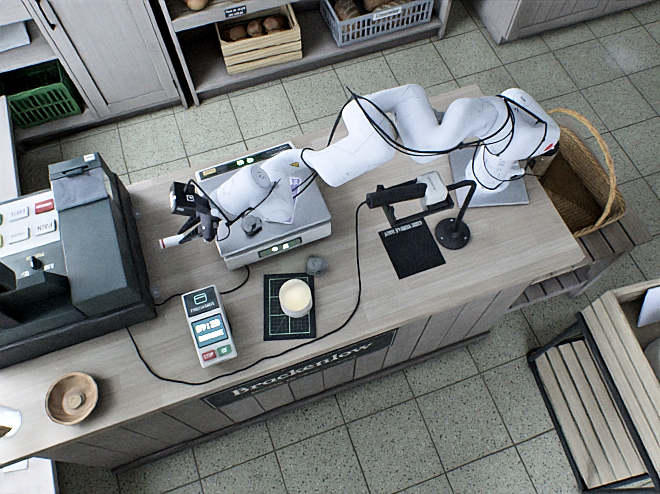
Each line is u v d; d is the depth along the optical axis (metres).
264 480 2.028
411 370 2.207
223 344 1.251
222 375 1.277
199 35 2.850
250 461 2.057
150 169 2.641
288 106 2.809
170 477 2.034
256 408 1.931
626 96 2.831
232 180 1.123
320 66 2.916
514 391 2.168
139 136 2.728
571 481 2.023
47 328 1.208
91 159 1.292
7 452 1.208
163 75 2.558
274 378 1.598
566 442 1.995
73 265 1.189
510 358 2.227
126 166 2.649
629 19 3.077
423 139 1.096
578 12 2.875
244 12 2.410
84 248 1.207
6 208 1.322
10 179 2.084
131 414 1.243
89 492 2.012
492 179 1.452
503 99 1.174
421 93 1.117
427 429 2.106
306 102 2.820
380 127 1.064
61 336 1.245
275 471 2.042
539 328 2.282
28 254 1.236
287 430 2.106
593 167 1.829
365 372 2.061
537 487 2.014
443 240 1.424
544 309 2.319
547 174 1.902
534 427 2.108
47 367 1.292
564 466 2.046
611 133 2.726
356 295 1.369
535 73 2.902
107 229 1.228
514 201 1.477
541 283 2.157
